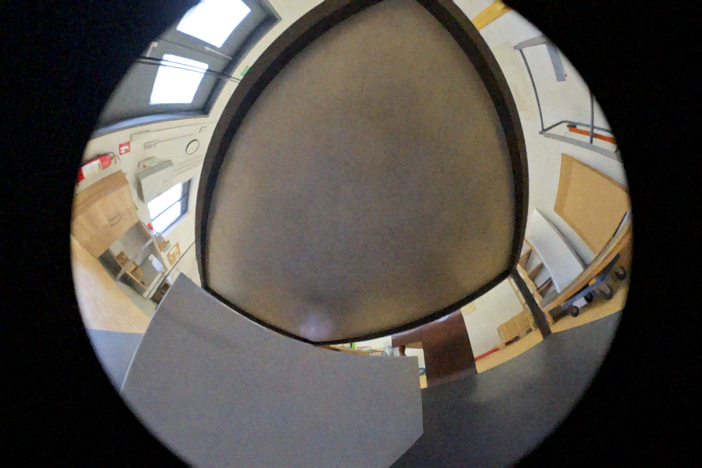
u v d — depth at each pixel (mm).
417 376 169
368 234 387
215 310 60
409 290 555
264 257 460
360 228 376
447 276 505
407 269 472
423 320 767
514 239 364
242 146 232
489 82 84
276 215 356
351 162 276
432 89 151
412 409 104
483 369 757
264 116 196
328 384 82
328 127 228
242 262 490
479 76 90
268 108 185
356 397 85
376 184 304
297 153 261
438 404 170
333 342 1129
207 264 544
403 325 843
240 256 468
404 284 527
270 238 405
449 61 92
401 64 124
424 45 79
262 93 158
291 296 617
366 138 243
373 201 330
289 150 255
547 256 774
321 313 716
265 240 411
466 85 120
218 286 700
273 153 256
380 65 132
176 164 955
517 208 274
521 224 280
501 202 288
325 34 78
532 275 1150
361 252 427
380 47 101
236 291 684
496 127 160
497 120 147
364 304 627
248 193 313
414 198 319
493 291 2613
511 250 417
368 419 68
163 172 700
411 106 188
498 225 341
